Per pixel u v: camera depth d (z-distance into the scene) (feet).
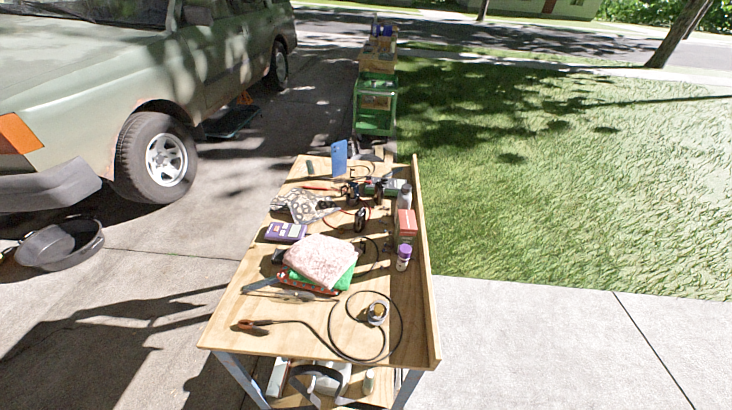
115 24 6.616
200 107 7.633
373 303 2.281
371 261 2.685
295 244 2.583
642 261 6.749
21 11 6.863
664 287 6.089
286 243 2.785
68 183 4.519
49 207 4.514
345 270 2.435
